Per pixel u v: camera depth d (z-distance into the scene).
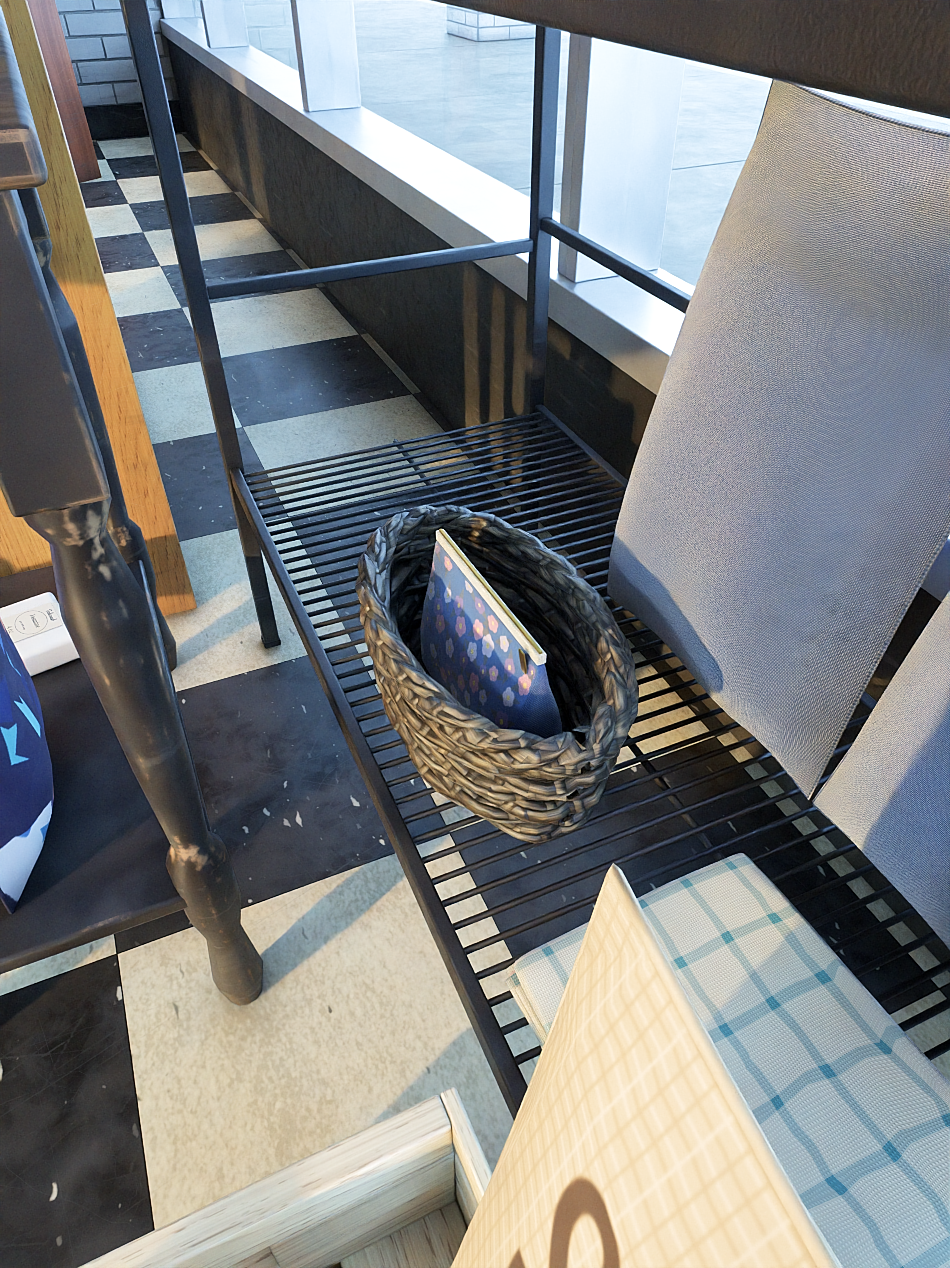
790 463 0.462
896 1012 0.692
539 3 0.144
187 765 0.525
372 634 0.524
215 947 0.644
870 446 0.431
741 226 0.489
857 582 0.462
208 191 2.616
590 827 0.830
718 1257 0.141
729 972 0.440
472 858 0.804
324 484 0.853
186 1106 0.642
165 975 0.720
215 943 0.638
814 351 0.441
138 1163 0.614
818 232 0.442
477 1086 0.651
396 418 1.480
